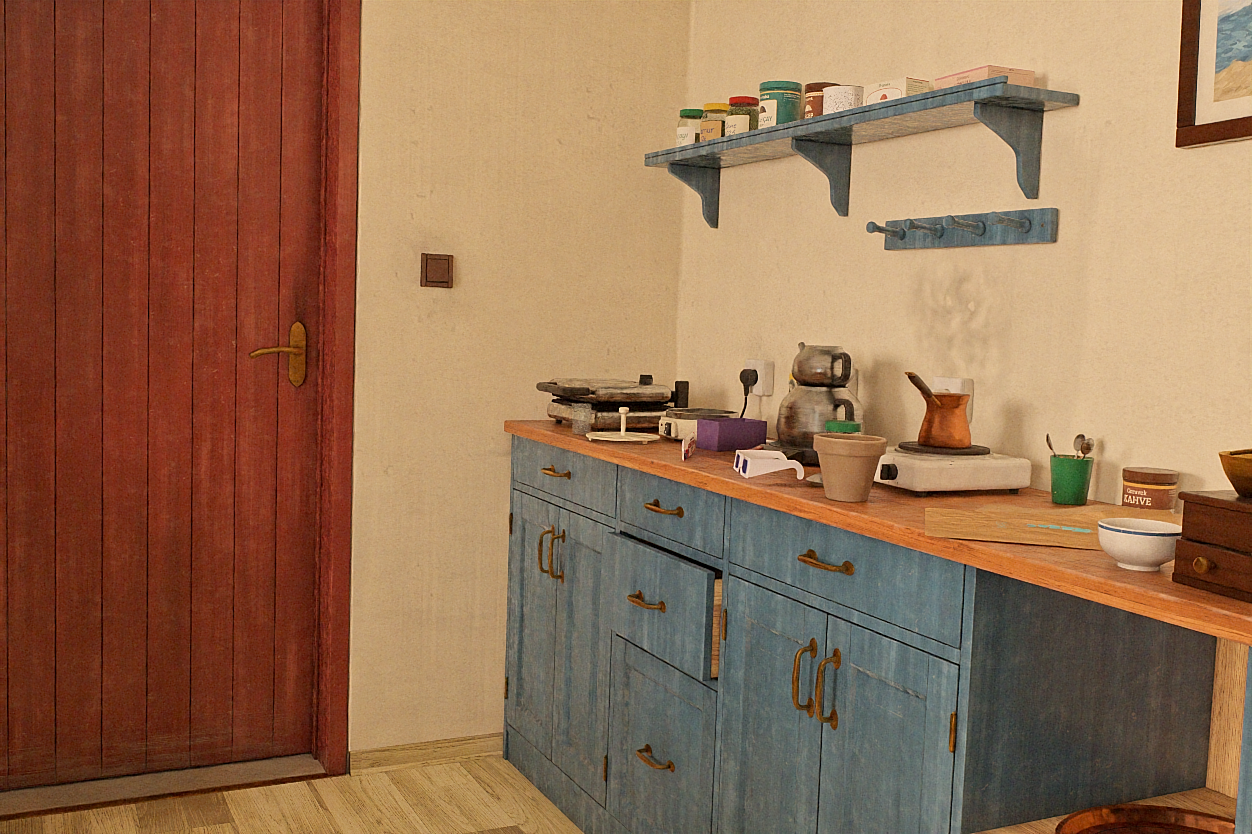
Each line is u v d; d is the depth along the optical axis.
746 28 3.063
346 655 3.037
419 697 3.131
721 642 2.209
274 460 3.077
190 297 2.957
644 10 3.244
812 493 2.014
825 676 1.922
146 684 2.990
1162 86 1.950
